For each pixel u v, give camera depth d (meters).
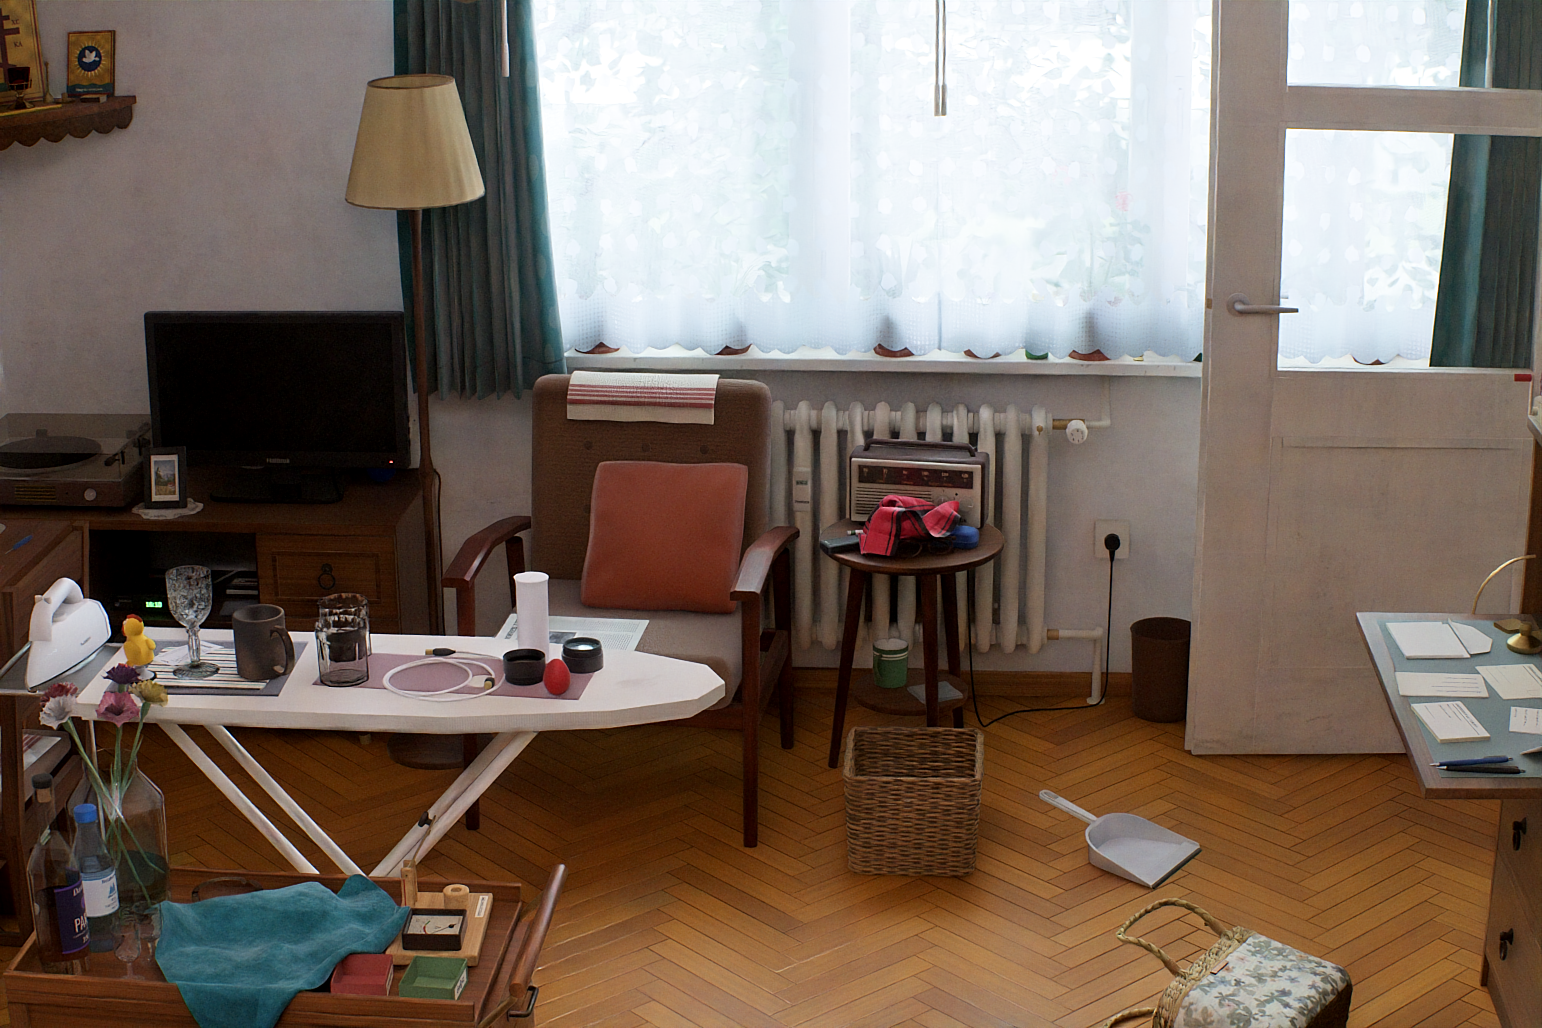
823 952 4.808
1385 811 5.382
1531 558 4.346
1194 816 5.385
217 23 5.765
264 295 5.949
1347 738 5.655
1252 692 5.632
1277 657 5.605
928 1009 4.583
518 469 6.025
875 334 5.723
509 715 3.713
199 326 5.703
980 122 5.517
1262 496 5.498
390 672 3.867
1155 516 5.935
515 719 3.716
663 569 5.396
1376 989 4.604
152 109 5.837
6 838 4.349
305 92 5.798
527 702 3.759
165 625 5.732
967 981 4.688
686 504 5.444
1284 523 5.514
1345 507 5.497
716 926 4.917
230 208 5.893
